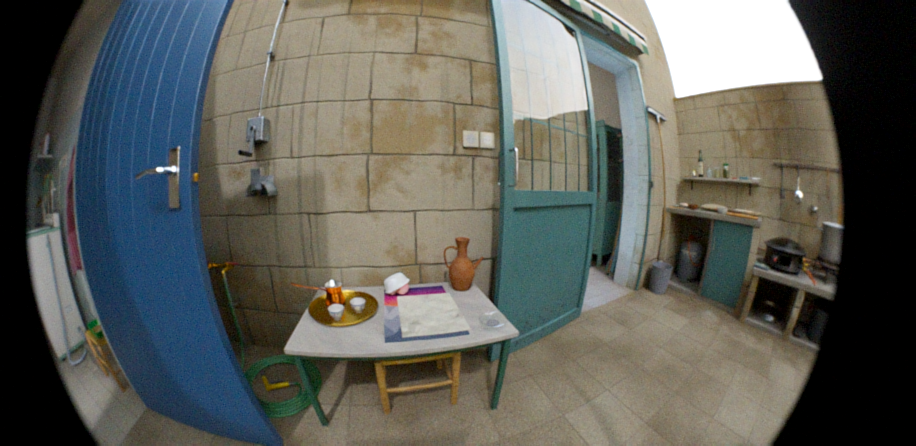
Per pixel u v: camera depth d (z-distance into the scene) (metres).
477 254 1.267
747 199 0.833
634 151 1.687
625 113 1.717
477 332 0.745
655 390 0.584
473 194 1.225
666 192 1.670
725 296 0.840
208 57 0.329
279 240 1.046
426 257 1.211
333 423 0.668
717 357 0.494
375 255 1.157
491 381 0.973
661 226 1.694
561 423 0.630
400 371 1.064
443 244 1.222
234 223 0.978
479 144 1.203
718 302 0.906
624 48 1.394
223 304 0.990
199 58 0.312
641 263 1.637
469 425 0.710
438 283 1.185
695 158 1.486
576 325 1.363
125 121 0.222
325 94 1.017
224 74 0.854
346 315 0.830
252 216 1.001
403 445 0.607
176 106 0.310
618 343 1.052
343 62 1.012
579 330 1.297
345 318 0.808
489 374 1.027
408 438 0.644
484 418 0.741
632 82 1.536
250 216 0.998
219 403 0.385
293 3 0.882
